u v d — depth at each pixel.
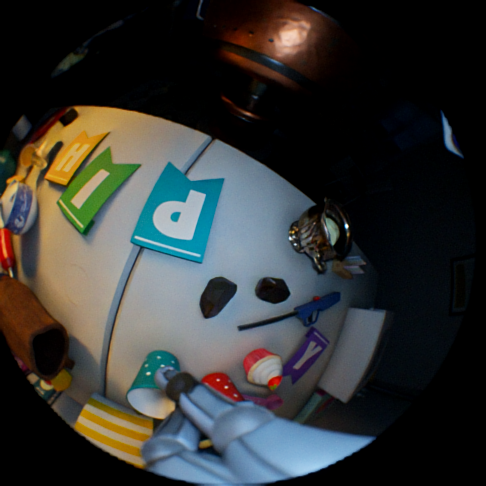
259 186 0.255
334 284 0.289
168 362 0.130
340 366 0.215
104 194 0.156
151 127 0.204
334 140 1.711
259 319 0.213
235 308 0.204
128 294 0.158
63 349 0.067
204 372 0.166
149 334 0.156
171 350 0.160
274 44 0.057
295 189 0.288
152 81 1.018
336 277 0.295
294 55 0.066
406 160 0.654
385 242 0.944
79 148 0.138
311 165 1.545
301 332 0.236
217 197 0.217
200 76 1.319
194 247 0.186
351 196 1.618
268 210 0.252
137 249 0.178
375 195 1.194
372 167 1.250
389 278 0.777
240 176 0.246
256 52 0.078
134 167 0.183
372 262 1.044
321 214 0.181
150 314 0.163
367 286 0.370
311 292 0.258
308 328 0.244
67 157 0.124
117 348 0.131
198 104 1.152
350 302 0.312
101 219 0.158
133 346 0.142
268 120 0.278
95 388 0.079
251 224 0.235
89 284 0.136
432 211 0.369
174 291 0.181
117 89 0.824
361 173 1.404
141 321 0.156
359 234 1.340
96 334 0.122
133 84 0.913
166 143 0.210
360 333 0.226
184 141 0.222
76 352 0.092
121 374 0.117
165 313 0.170
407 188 0.697
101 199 0.152
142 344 0.148
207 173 0.226
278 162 1.322
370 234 1.175
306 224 0.197
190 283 0.190
